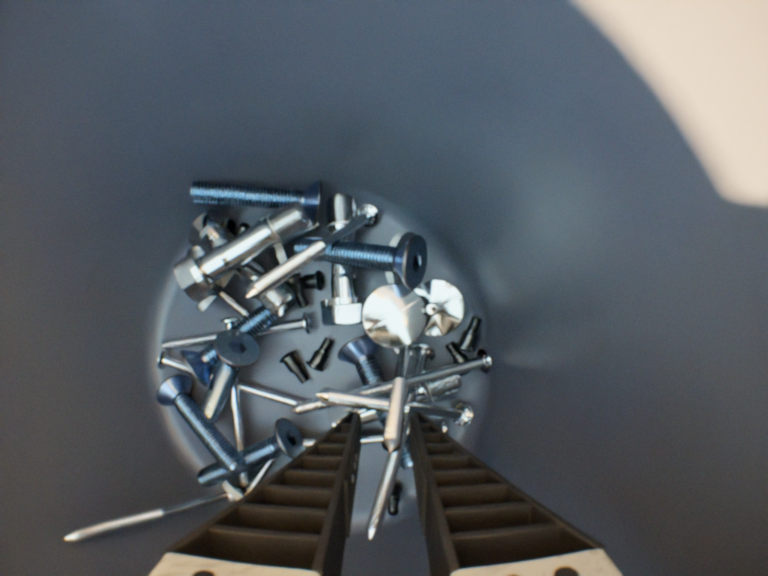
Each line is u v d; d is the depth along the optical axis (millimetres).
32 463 145
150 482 196
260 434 225
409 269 173
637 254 84
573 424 128
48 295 158
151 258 212
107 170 152
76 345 179
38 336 157
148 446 209
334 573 75
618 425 102
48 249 150
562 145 90
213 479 203
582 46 62
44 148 121
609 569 54
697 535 65
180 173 183
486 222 158
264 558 71
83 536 136
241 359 189
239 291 227
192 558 60
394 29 96
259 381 225
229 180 204
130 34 101
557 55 69
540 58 74
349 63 120
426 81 112
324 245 174
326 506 93
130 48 106
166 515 176
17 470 138
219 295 213
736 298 56
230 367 194
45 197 136
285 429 201
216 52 119
